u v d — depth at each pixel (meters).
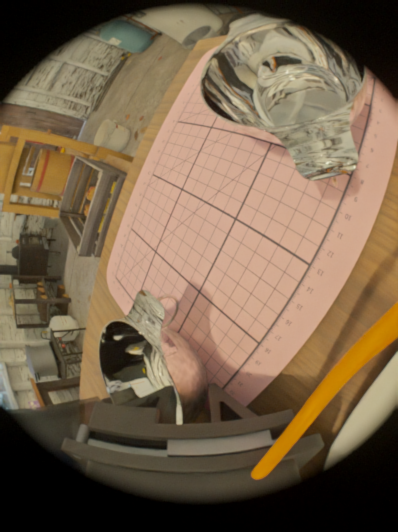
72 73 2.146
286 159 0.111
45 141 0.918
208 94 0.102
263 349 0.115
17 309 2.320
